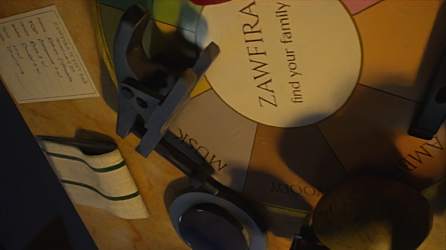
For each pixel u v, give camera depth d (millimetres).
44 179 1964
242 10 319
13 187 1820
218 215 441
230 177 432
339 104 330
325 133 351
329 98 331
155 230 554
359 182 326
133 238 591
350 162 357
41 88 481
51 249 88
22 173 1859
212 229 457
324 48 309
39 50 445
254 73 347
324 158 367
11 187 1811
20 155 1849
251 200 438
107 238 624
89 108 466
